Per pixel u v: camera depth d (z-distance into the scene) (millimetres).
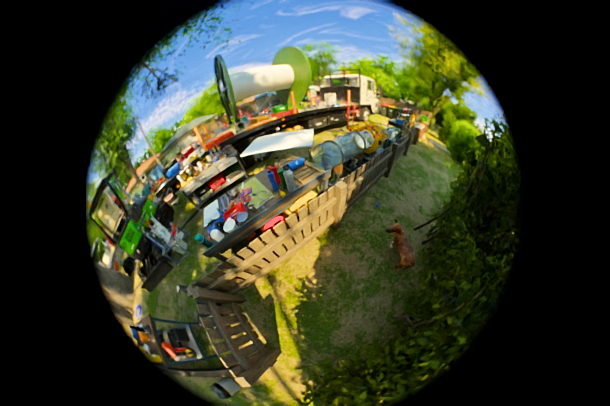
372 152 1710
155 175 4619
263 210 912
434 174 2053
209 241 784
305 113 2831
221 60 910
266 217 964
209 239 847
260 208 1011
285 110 2565
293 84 2689
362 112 4362
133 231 734
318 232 1376
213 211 1065
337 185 1070
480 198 357
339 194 1106
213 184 2099
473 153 367
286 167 920
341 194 1086
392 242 1323
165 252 1113
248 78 1845
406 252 969
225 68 1068
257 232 1488
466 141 1460
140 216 706
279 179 1141
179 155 1712
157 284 980
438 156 2647
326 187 1312
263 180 1263
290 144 1851
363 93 3534
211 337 353
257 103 8011
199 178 1701
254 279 1089
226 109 2701
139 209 711
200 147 2659
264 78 2068
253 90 2234
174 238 1269
